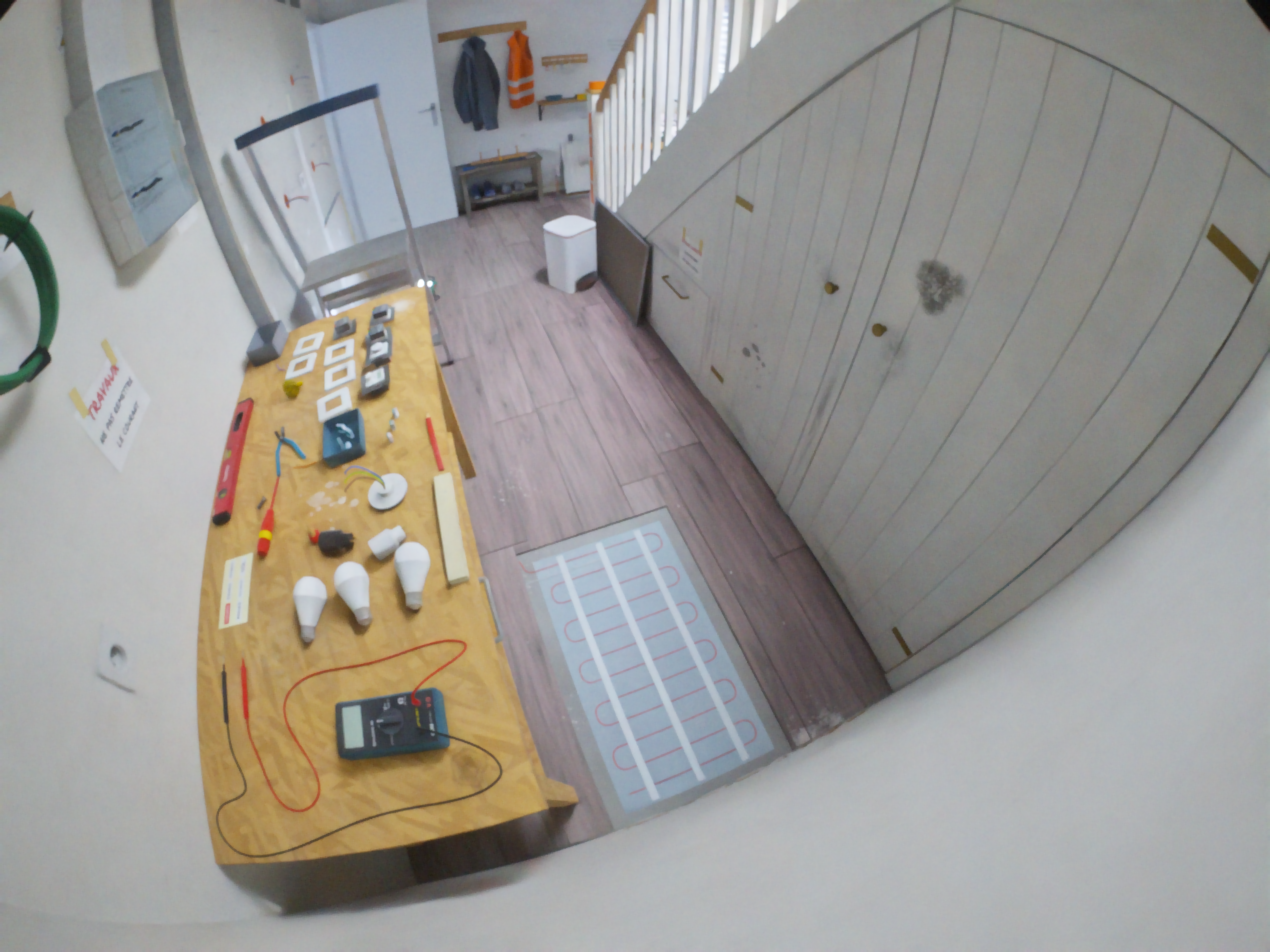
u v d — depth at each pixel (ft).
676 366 7.742
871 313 3.599
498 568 5.579
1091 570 1.662
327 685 2.051
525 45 8.780
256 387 3.428
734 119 4.027
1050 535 2.482
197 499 2.517
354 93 2.855
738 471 6.471
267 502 2.705
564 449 6.662
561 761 4.324
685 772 4.304
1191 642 0.287
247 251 3.379
